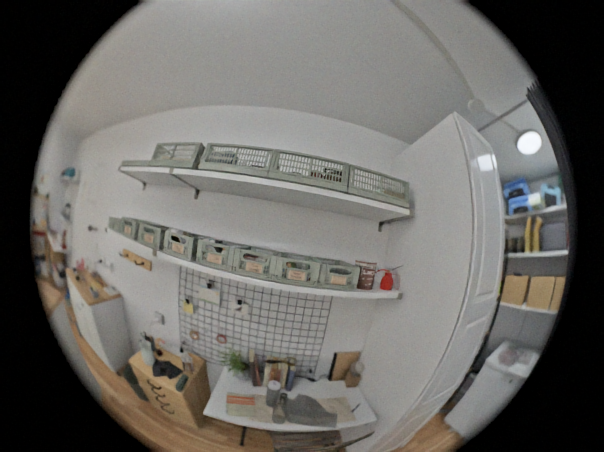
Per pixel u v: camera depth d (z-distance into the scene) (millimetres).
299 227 955
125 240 556
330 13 298
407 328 599
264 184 658
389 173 1050
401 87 622
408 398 350
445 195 550
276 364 741
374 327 872
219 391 527
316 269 643
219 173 644
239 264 619
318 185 670
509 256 755
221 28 349
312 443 343
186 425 322
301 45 503
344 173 690
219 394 504
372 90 717
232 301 853
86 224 726
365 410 494
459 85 403
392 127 981
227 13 264
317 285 643
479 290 358
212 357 804
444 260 510
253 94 886
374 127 1043
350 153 1035
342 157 1026
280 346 867
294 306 905
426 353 420
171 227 834
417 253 690
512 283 582
